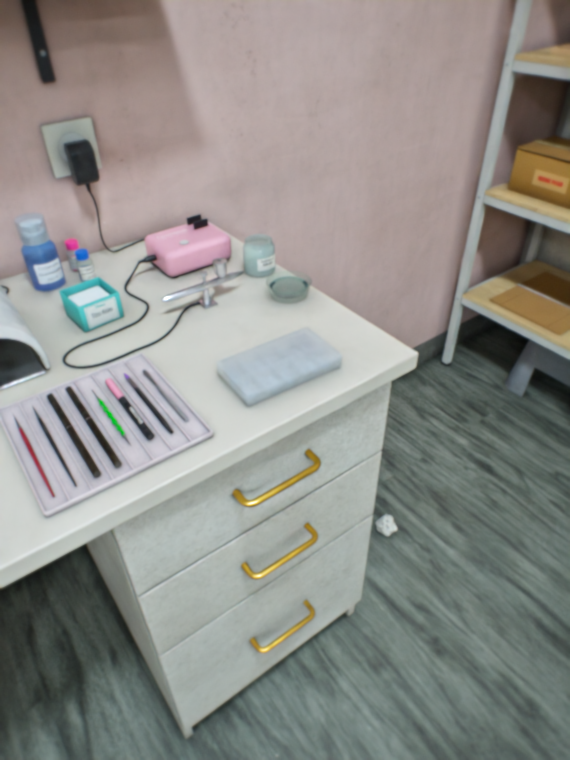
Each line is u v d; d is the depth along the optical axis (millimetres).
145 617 739
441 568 1341
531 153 1467
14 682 1157
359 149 1296
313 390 705
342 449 819
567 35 1531
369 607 1268
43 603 1295
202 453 623
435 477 1566
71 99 886
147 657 1054
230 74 1020
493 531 1421
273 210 1239
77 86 881
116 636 1229
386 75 1233
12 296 913
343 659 1178
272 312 855
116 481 588
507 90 1402
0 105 833
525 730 1065
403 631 1222
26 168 898
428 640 1206
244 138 1104
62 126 890
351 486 896
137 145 985
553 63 1284
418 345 1905
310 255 1378
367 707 1104
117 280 948
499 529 1425
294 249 1336
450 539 1405
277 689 1134
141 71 926
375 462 903
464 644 1197
